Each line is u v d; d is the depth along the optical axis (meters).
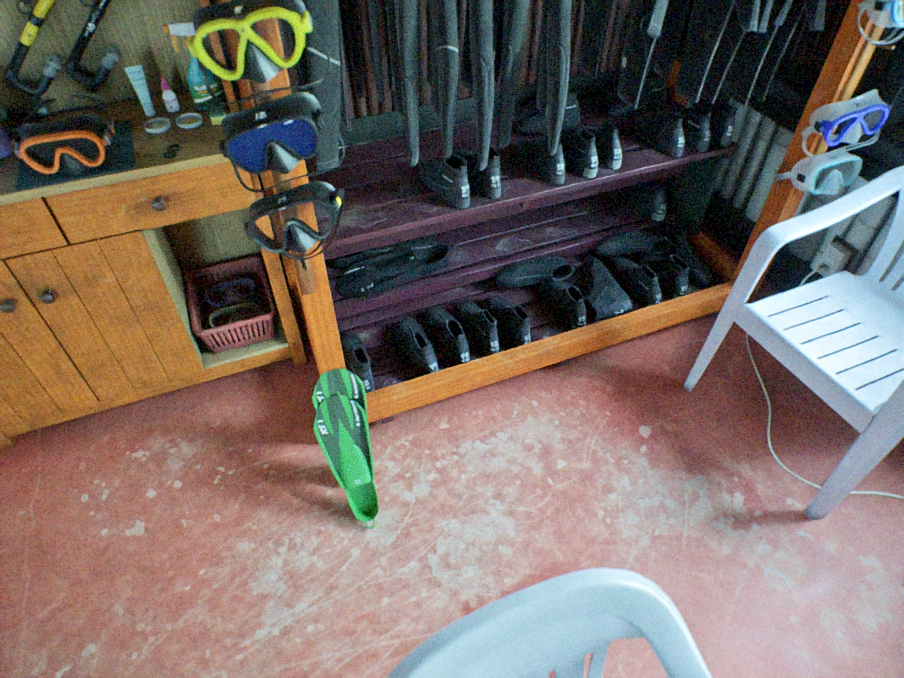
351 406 1.719
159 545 1.719
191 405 2.057
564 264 2.223
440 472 1.881
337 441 1.714
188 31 1.560
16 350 1.698
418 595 1.625
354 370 1.935
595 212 2.525
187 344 1.908
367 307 2.157
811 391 2.101
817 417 2.026
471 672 0.862
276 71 1.030
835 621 1.580
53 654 1.524
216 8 0.978
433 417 2.024
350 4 1.522
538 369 2.168
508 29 1.391
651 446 1.947
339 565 1.680
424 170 1.894
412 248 2.295
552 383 2.124
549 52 1.458
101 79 1.641
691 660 0.900
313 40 1.228
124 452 1.930
